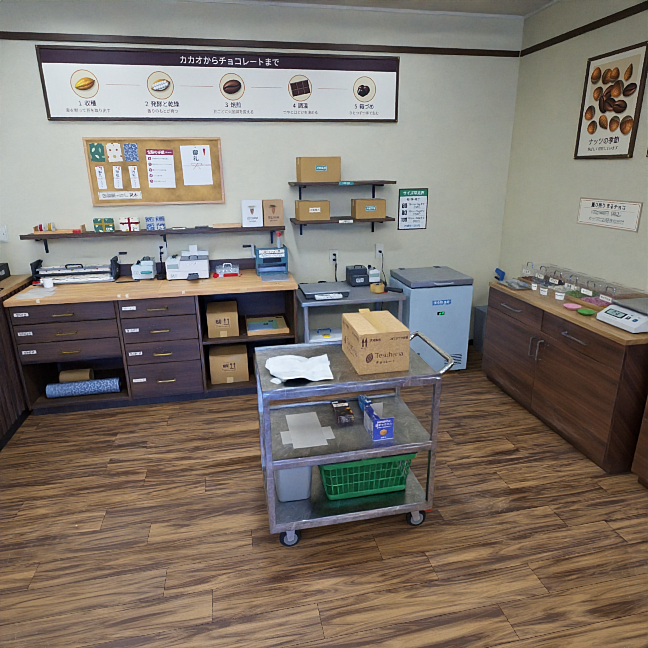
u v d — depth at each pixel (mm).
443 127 3821
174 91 3349
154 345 3258
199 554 2088
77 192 3431
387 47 3541
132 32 3205
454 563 2024
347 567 2011
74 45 3161
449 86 3733
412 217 3989
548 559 2038
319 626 1752
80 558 2073
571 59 3231
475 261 4240
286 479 2120
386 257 4059
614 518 2269
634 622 1751
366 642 1691
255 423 3159
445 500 2408
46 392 3295
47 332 3089
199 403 3439
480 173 4001
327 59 3485
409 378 1921
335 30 3450
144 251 3648
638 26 2701
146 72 3279
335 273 3888
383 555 2071
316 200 3636
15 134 3246
